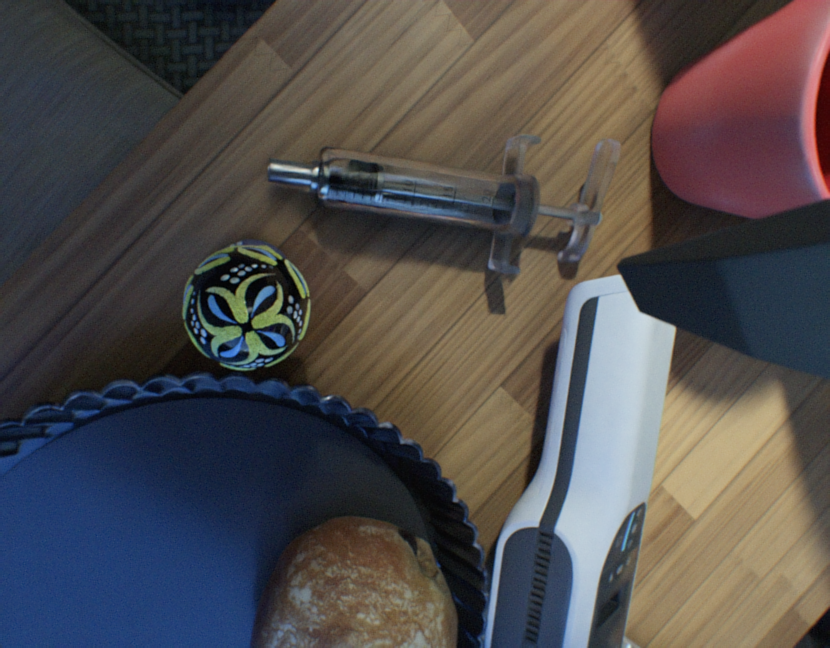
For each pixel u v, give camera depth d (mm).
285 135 224
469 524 254
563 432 241
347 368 253
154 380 201
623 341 219
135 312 223
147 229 217
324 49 221
